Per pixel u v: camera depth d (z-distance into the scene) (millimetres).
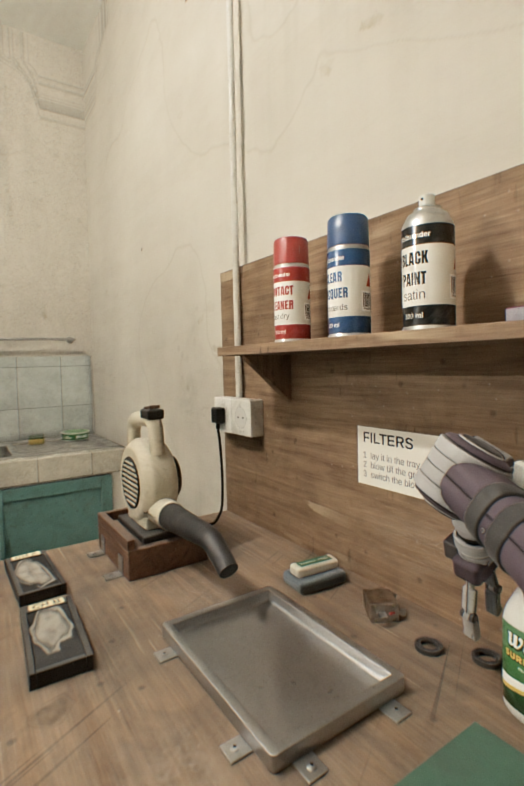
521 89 599
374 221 790
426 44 712
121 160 1956
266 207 1086
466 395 663
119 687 572
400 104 757
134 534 928
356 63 832
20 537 1773
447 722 506
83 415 2459
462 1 661
